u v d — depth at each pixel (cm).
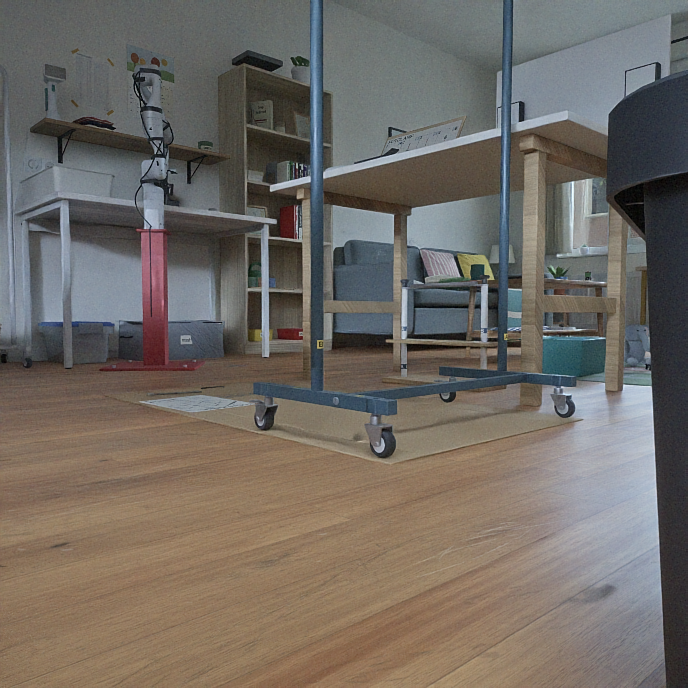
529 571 62.2
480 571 62.1
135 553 66.7
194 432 135.0
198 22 399.7
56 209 295.0
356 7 483.2
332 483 94.3
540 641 48.9
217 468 103.5
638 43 202.6
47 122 318.6
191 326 358.1
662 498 32.5
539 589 58.1
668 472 31.8
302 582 59.5
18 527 75.0
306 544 69.3
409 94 535.2
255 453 114.6
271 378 249.4
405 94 531.8
